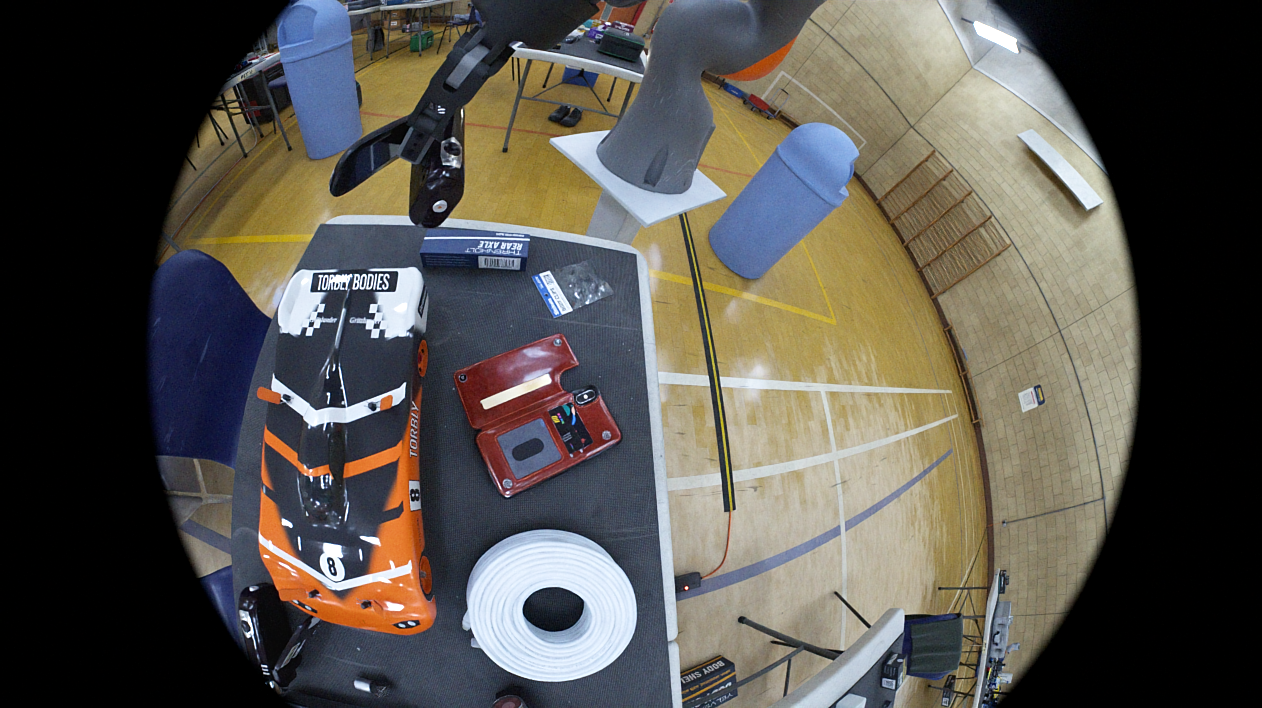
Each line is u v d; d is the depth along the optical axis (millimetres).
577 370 379
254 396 166
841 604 1138
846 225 3558
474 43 93
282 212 754
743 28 284
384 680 116
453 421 294
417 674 141
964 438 3209
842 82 4388
